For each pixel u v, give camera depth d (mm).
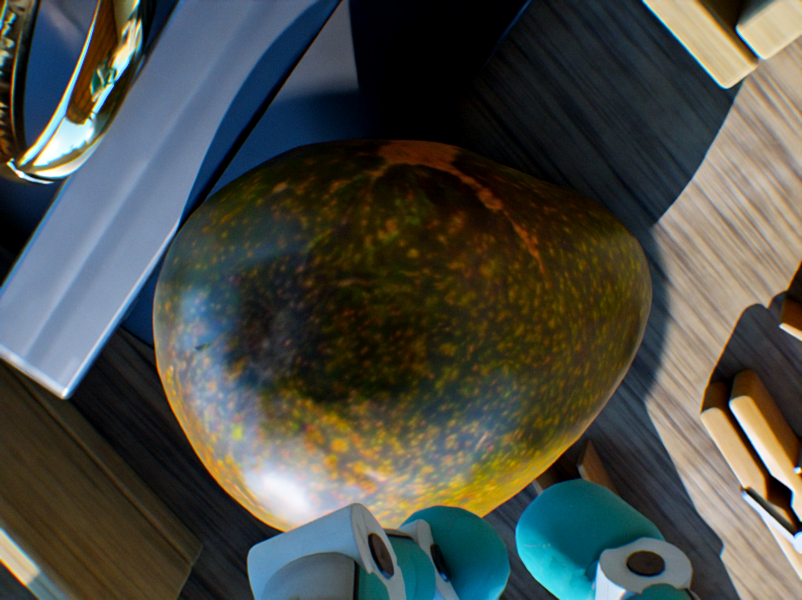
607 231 359
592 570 282
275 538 245
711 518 418
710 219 382
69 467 430
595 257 349
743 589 426
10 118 373
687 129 373
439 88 377
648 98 372
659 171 379
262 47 327
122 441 445
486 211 335
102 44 327
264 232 326
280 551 242
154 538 441
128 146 343
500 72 377
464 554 272
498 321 325
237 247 326
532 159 384
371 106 383
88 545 423
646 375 404
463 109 382
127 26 328
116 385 438
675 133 374
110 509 434
